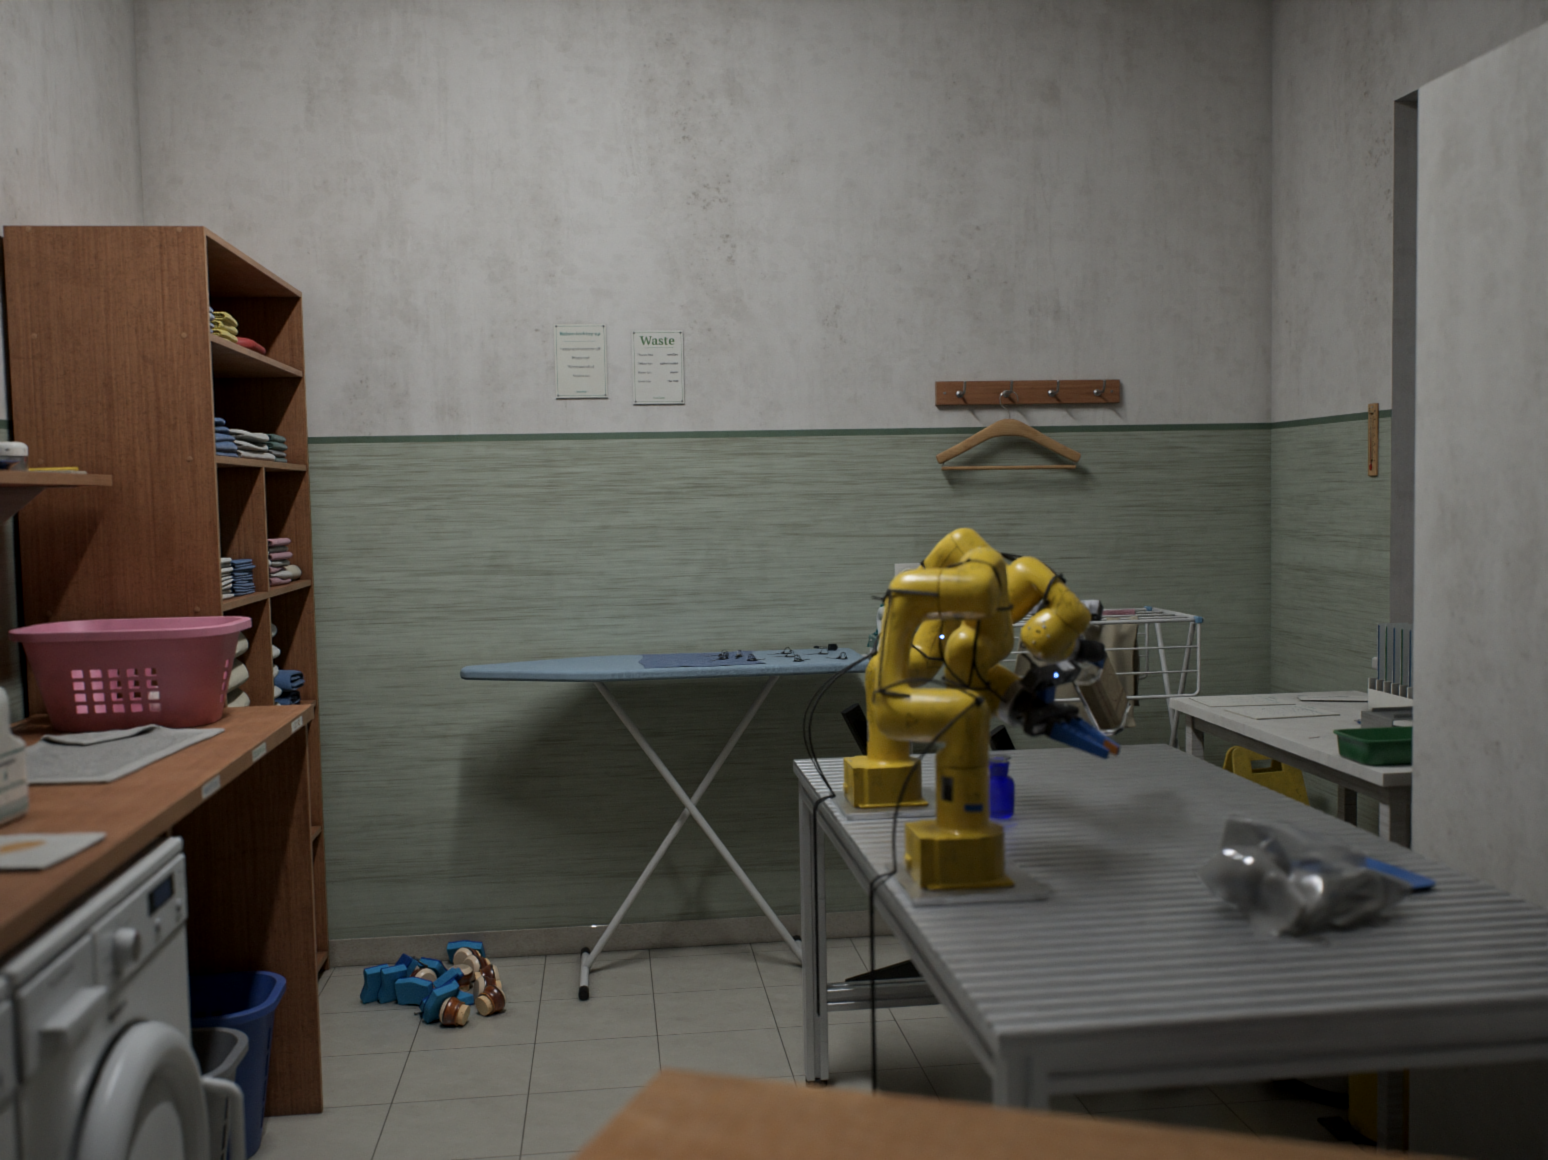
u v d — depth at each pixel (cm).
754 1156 118.2
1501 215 226.0
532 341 406.6
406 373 403.0
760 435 416.0
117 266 298.1
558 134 403.9
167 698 275.0
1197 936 188.6
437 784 411.2
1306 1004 162.9
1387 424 370.0
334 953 409.9
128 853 188.3
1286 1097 310.4
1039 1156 117.2
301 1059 310.8
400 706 408.6
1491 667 231.8
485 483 407.5
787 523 418.6
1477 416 233.8
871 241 416.3
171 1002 202.1
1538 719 220.2
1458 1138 244.7
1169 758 311.9
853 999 320.4
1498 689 230.1
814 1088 131.4
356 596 405.2
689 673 376.7
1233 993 167.0
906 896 207.9
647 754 391.7
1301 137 410.9
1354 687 390.0
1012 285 422.1
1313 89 403.3
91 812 203.0
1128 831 246.5
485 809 413.3
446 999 362.7
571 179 405.1
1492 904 199.9
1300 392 415.7
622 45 404.4
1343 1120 288.7
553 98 403.1
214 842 305.7
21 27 311.6
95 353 298.7
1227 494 434.0
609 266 407.9
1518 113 221.1
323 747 406.7
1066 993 168.2
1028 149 420.1
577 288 407.2
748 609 418.8
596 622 413.7
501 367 406.0
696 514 415.2
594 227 406.7
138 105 390.1
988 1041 160.1
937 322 420.2
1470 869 239.1
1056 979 172.9
